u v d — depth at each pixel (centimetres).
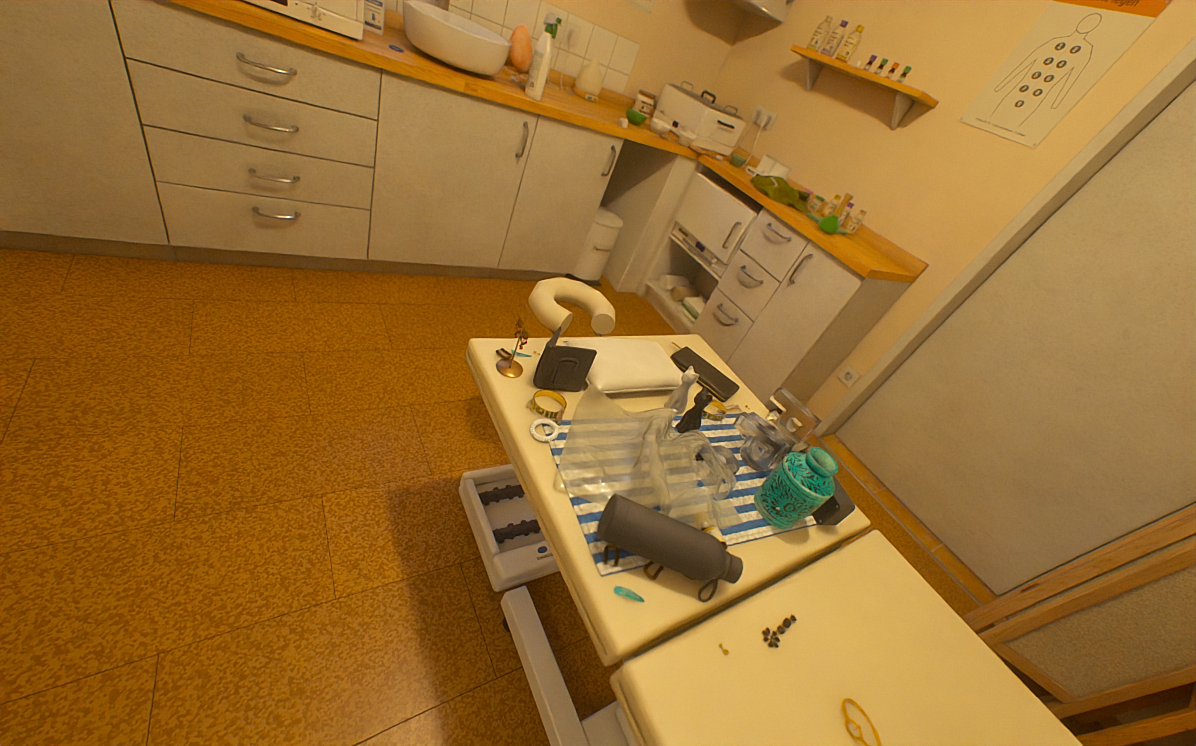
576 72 240.5
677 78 268.6
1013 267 184.5
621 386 100.5
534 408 89.7
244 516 115.1
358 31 151.0
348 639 103.8
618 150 217.8
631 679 59.8
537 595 126.7
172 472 116.9
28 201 140.4
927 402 211.2
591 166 217.2
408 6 161.8
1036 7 166.8
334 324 176.7
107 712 84.2
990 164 177.9
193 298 161.5
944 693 75.0
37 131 131.8
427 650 107.6
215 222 163.7
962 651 83.1
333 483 129.7
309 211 175.0
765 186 214.8
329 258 196.8
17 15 117.8
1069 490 175.9
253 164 157.3
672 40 252.1
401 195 186.5
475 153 188.7
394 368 170.9
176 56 133.1
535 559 123.7
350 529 122.0
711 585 74.6
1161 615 131.5
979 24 179.0
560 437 86.9
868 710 68.0
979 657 83.5
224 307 163.4
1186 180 151.6
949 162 188.1
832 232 191.8
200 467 120.1
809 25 231.5
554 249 240.5
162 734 84.3
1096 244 166.8
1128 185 160.7
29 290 141.8
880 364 212.9
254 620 100.4
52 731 80.8
